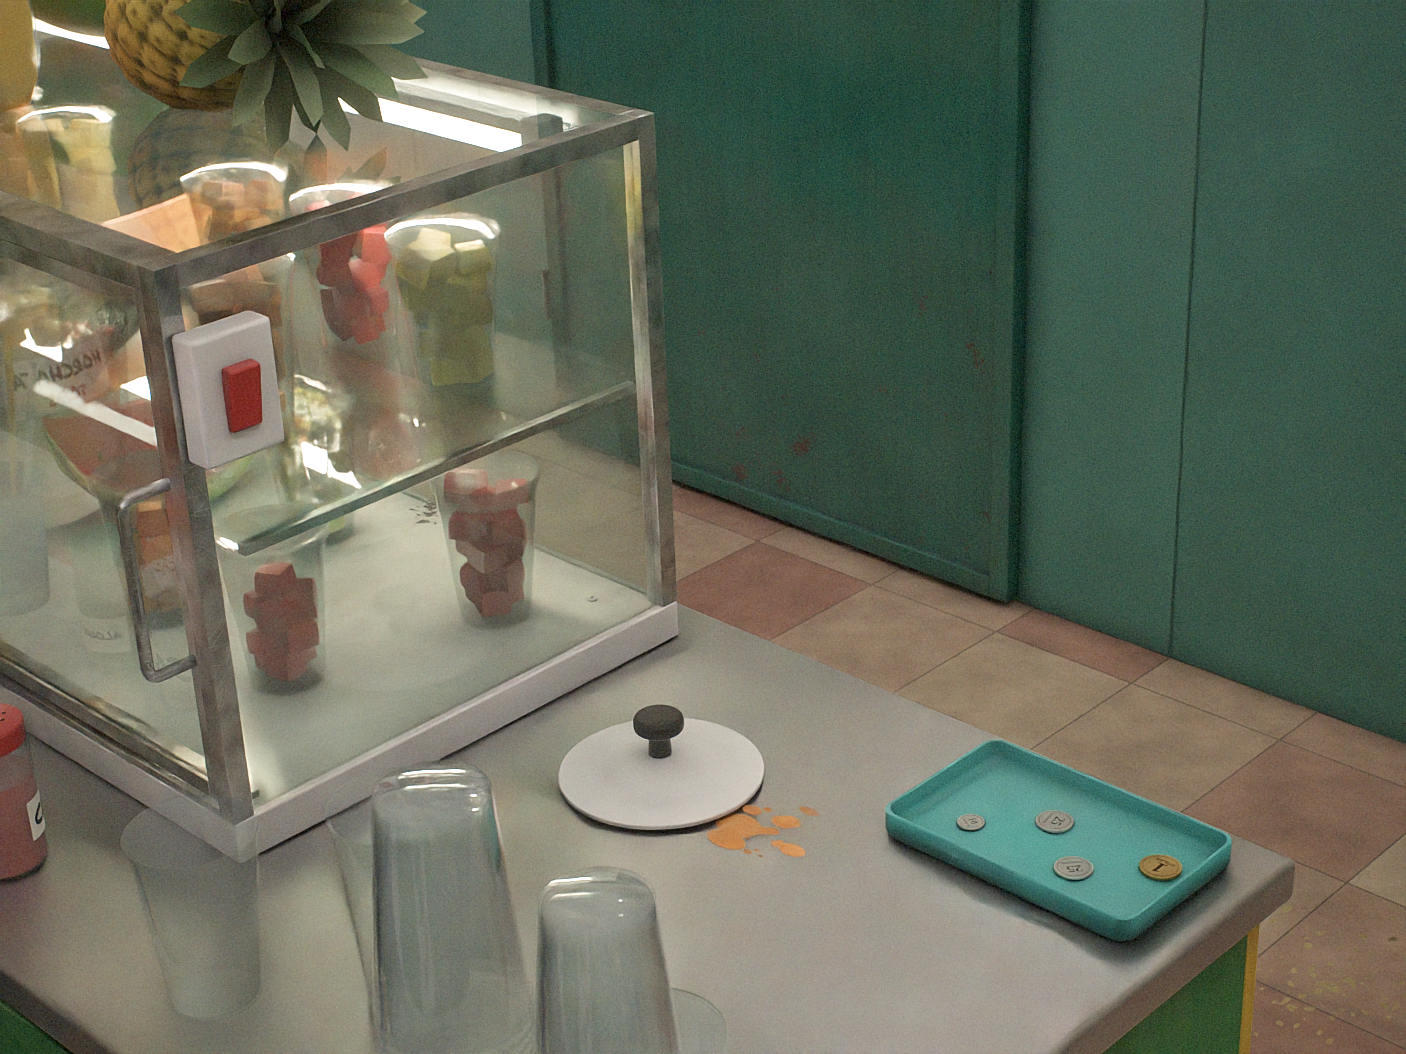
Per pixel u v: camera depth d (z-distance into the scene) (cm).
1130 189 328.2
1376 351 309.4
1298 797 316.5
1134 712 338.3
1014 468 358.4
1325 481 322.0
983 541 368.2
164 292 132.9
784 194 372.8
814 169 366.4
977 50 336.1
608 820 151.4
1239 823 311.3
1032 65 332.8
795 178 369.9
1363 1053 267.8
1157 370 335.6
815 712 164.0
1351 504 320.3
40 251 140.3
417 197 144.5
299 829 152.1
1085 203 334.5
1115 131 326.7
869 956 138.1
